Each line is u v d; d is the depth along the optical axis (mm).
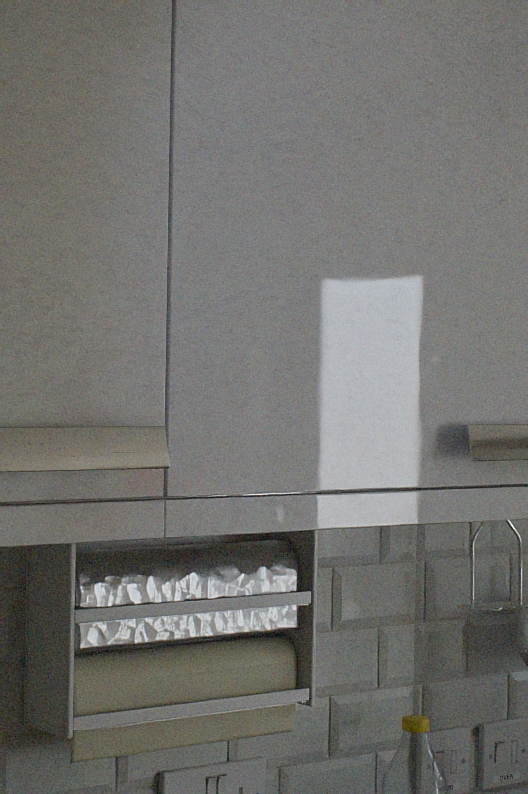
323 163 1673
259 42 1623
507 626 2287
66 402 1505
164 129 1560
